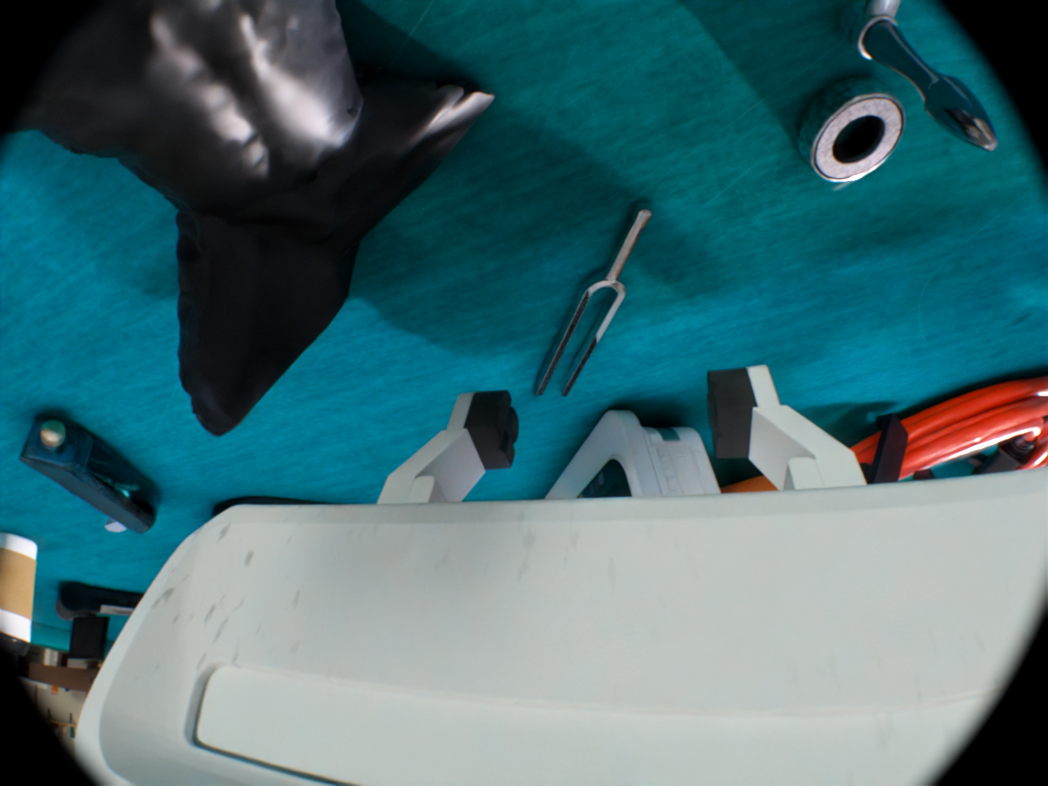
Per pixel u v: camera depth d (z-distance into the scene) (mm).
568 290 198
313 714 79
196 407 131
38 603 650
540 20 115
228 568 105
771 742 61
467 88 124
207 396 128
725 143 148
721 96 135
